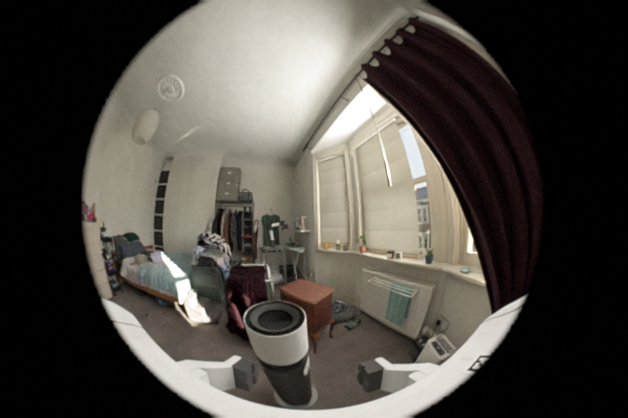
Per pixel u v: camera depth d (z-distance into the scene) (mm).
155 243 1620
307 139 2547
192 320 754
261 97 1400
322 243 2126
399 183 1205
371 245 1549
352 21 334
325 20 362
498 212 132
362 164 1766
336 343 872
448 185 664
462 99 180
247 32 386
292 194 3639
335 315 1291
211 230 2386
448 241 662
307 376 263
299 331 307
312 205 2358
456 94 198
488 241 183
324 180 2263
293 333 288
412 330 613
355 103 1242
